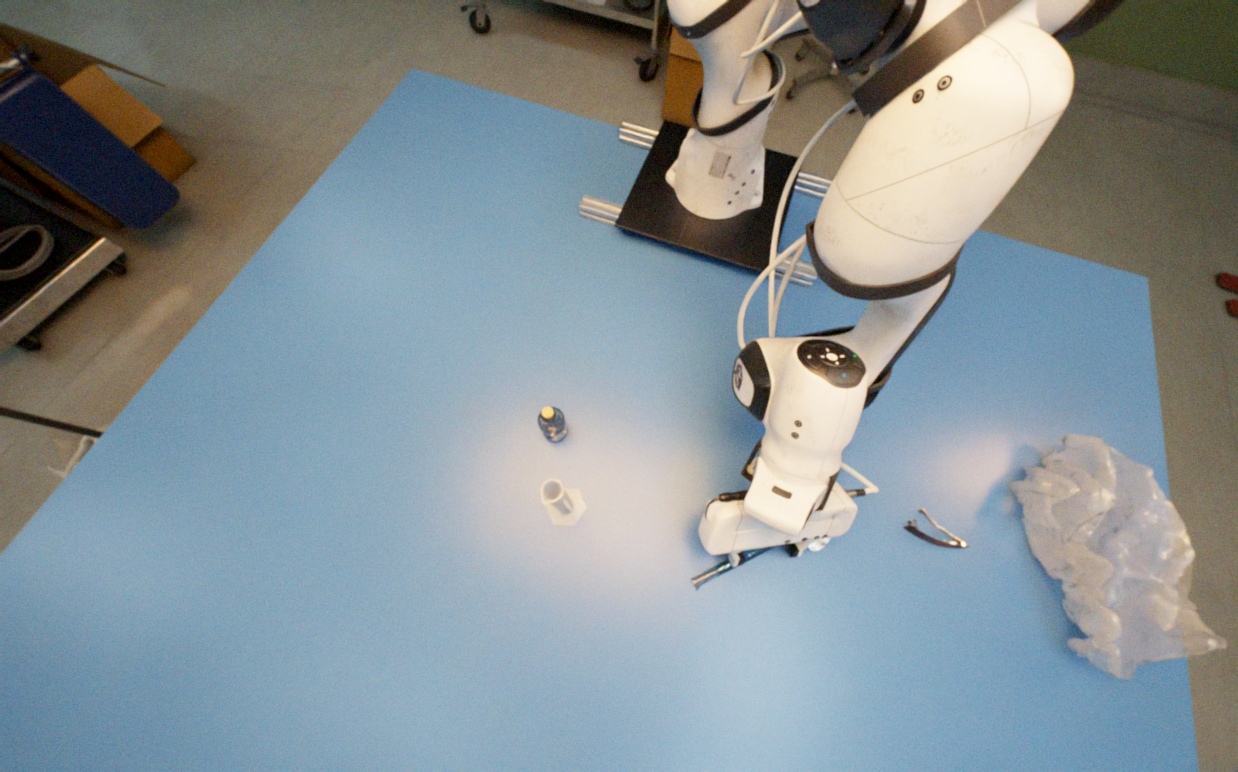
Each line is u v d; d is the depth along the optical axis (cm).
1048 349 77.9
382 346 75.2
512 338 76.4
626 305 79.4
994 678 58.9
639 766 54.6
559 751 54.9
